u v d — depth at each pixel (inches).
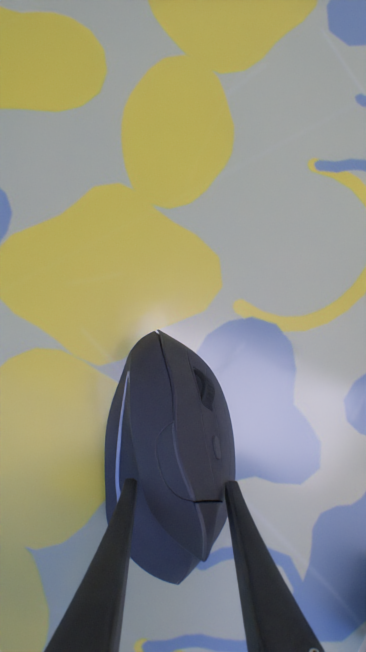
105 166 9.55
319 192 10.03
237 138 9.91
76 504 9.01
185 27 9.96
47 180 9.39
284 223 9.89
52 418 9.07
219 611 9.17
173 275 9.54
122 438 8.60
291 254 9.86
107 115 9.63
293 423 9.60
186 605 9.10
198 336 9.51
